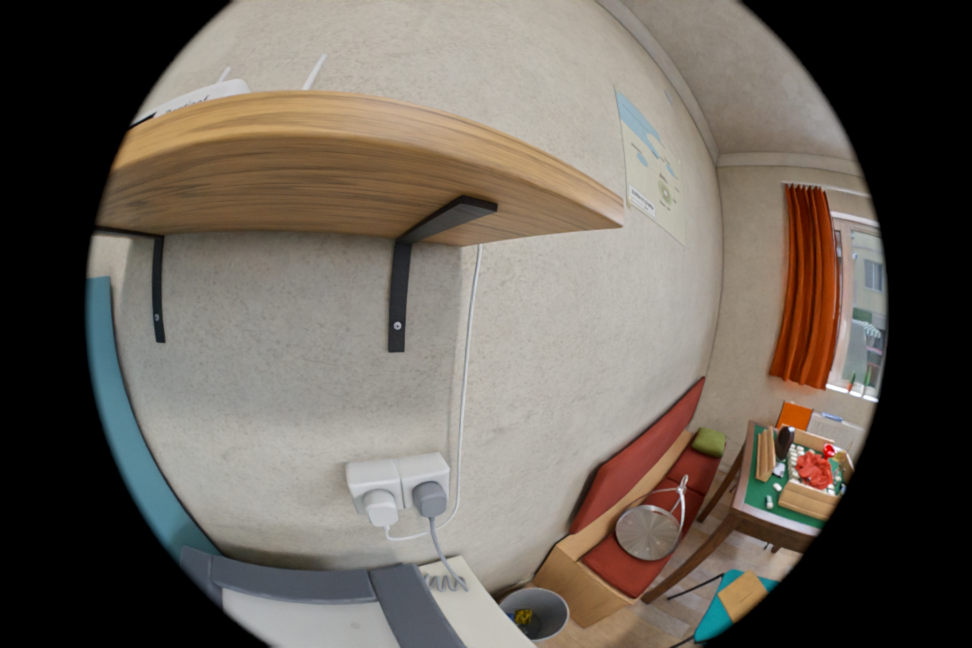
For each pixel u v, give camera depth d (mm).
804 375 597
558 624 306
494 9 219
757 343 1085
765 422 892
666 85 647
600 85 377
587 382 454
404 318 259
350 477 220
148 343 84
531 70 285
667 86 654
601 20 371
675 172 621
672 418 778
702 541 572
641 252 502
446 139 62
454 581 283
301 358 209
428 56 206
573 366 421
